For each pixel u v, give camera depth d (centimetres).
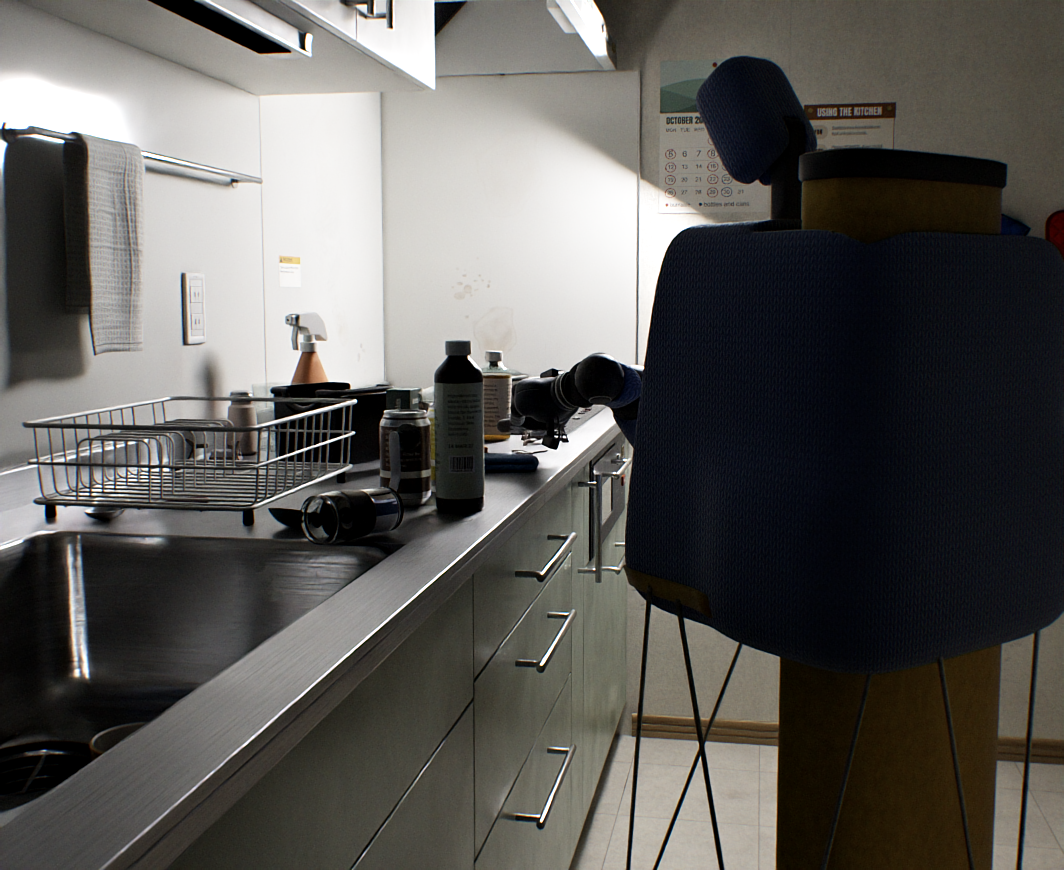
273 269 241.7
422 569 122.0
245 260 228.6
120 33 177.5
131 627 140.5
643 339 301.7
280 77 213.5
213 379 216.2
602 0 295.0
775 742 305.6
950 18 281.2
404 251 310.1
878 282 122.6
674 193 296.5
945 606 128.1
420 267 309.8
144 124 190.4
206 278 212.7
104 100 178.8
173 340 201.2
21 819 63.9
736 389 135.7
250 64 201.4
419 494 157.6
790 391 129.3
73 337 171.9
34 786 127.7
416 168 307.3
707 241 140.4
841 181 129.4
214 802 70.4
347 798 99.0
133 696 139.6
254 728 77.3
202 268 211.1
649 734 311.4
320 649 94.5
